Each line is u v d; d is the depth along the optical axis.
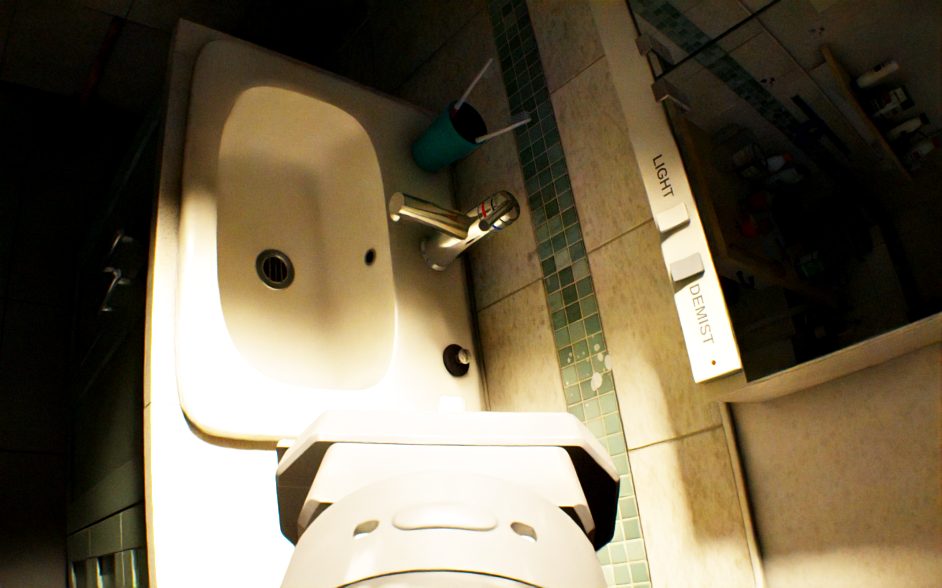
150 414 0.613
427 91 1.160
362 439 0.214
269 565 0.638
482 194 1.007
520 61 0.983
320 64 1.525
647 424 0.737
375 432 0.217
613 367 0.784
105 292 0.777
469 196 1.030
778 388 0.573
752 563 0.613
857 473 0.560
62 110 1.416
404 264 0.887
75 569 1.054
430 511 0.135
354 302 0.919
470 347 0.916
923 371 0.526
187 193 0.701
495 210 0.784
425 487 0.149
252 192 0.914
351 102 0.927
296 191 0.967
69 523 1.085
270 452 0.687
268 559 0.640
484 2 1.073
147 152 0.921
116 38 1.370
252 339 0.837
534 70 0.956
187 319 0.650
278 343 0.861
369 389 0.781
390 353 0.830
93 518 0.904
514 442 0.216
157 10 1.323
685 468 0.691
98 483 0.923
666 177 0.609
